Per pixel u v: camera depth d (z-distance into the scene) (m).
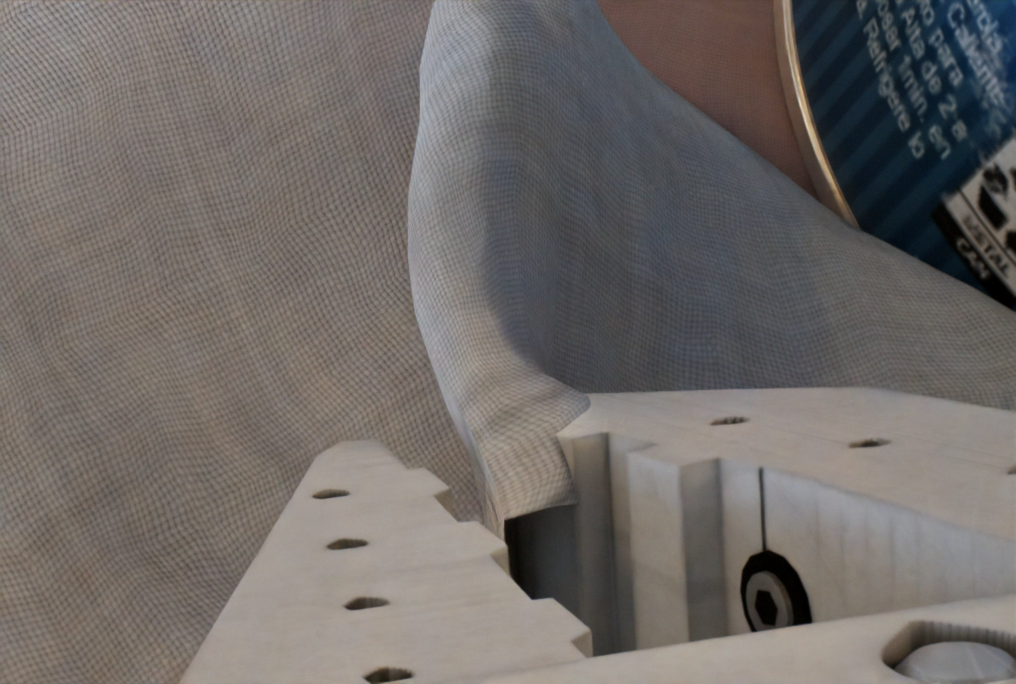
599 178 0.163
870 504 0.113
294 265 0.177
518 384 0.136
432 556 0.113
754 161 0.187
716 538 0.124
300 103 0.178
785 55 0.204
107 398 0.167
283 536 0.119
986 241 0.185
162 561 0.165
